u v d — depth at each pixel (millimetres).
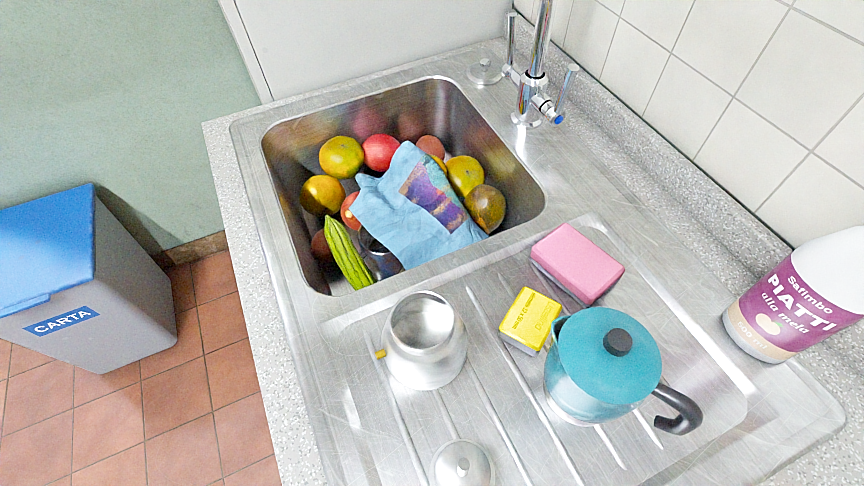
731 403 444
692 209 574
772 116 457
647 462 415
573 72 548
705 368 465
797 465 407
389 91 762
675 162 572
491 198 693
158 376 1392
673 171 580
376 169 794
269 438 1275
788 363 459
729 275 526
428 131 862
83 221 1151
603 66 656
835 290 353
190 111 1229
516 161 657
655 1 534
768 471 401
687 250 544
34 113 1068
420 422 441
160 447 1269
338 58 751
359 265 619
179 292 1570
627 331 374
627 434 430
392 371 448
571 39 699
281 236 576
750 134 486
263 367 475
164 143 1267
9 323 1066
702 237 559
